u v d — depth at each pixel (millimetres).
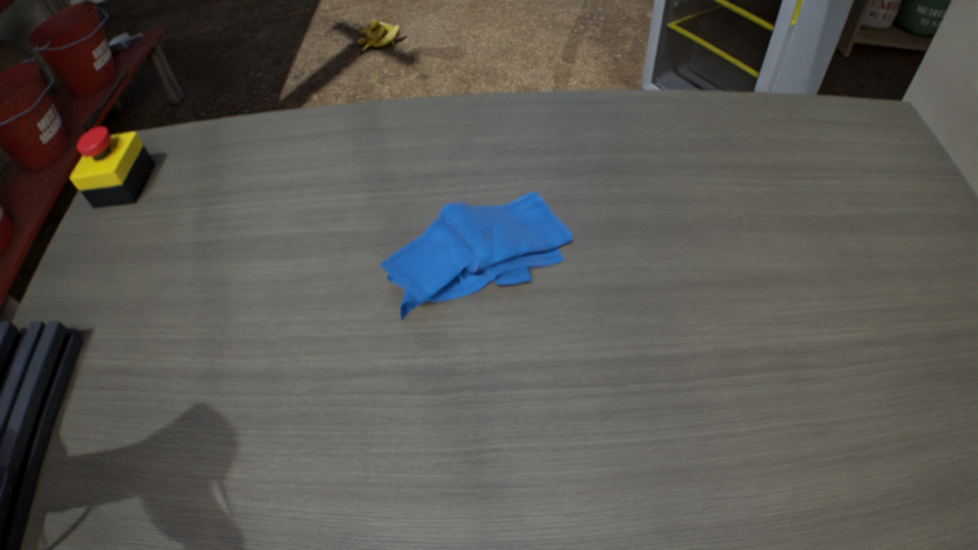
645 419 390
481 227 467
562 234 483
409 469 377
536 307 453
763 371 406
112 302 476
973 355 396
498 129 589
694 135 573
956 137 771
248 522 354
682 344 425
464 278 472
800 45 1407
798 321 431
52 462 377
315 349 438
